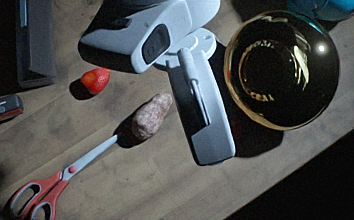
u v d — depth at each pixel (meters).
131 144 0.797
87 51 0.405
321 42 0.688
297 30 0.694
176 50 0.464
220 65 0.817
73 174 0.775
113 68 0.397
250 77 0.736
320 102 0.698
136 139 0.799
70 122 0.809
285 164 0.783
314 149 0.789
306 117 0.710
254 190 0.772
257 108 0.735
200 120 0.398
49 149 0.796
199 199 0.770
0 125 0.809
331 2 0.747
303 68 0.689
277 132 0.799
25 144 0.799
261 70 0.725
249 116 0.752
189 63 0.406
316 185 1.571
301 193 1.565
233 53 0.752
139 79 0.829
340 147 1.606
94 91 0.800
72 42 0.851
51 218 0.753
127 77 0.830
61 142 0.799
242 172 0.781
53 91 0.825
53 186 0.773
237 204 0.766
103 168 0.786
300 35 0.691
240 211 1.552
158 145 0.796
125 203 0.770
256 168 0.782
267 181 0.776
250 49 0.718
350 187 1.567
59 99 0.821
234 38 0.755
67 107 0.816
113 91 0.823
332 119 0.803
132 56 0.380
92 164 0.788
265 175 0.779
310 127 0.800
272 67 0.715
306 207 1.552
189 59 0.409
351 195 1.559
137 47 0.381
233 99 0.763
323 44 0.688
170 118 0.808
